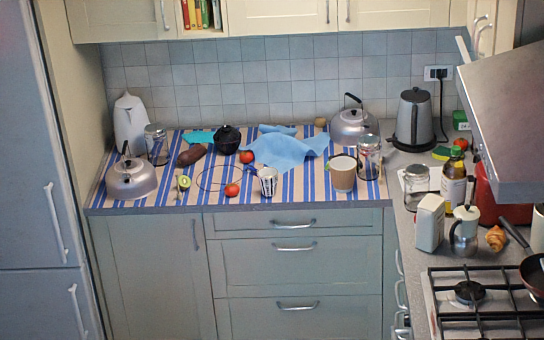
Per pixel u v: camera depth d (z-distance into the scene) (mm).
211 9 3295
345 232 3235
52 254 3241
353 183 3148
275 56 3484
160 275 3396
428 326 2509
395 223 3004
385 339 3515
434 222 2741
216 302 3448
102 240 3306
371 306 3424
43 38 2843
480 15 2796
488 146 1959
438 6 2995
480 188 2847
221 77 3546
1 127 2952
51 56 2888
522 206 2849
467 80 2248
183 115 3650
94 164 3381
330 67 3500
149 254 3342
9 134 2966
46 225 3169
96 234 3291
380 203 3111
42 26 2820
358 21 3038
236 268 3361
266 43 3456
